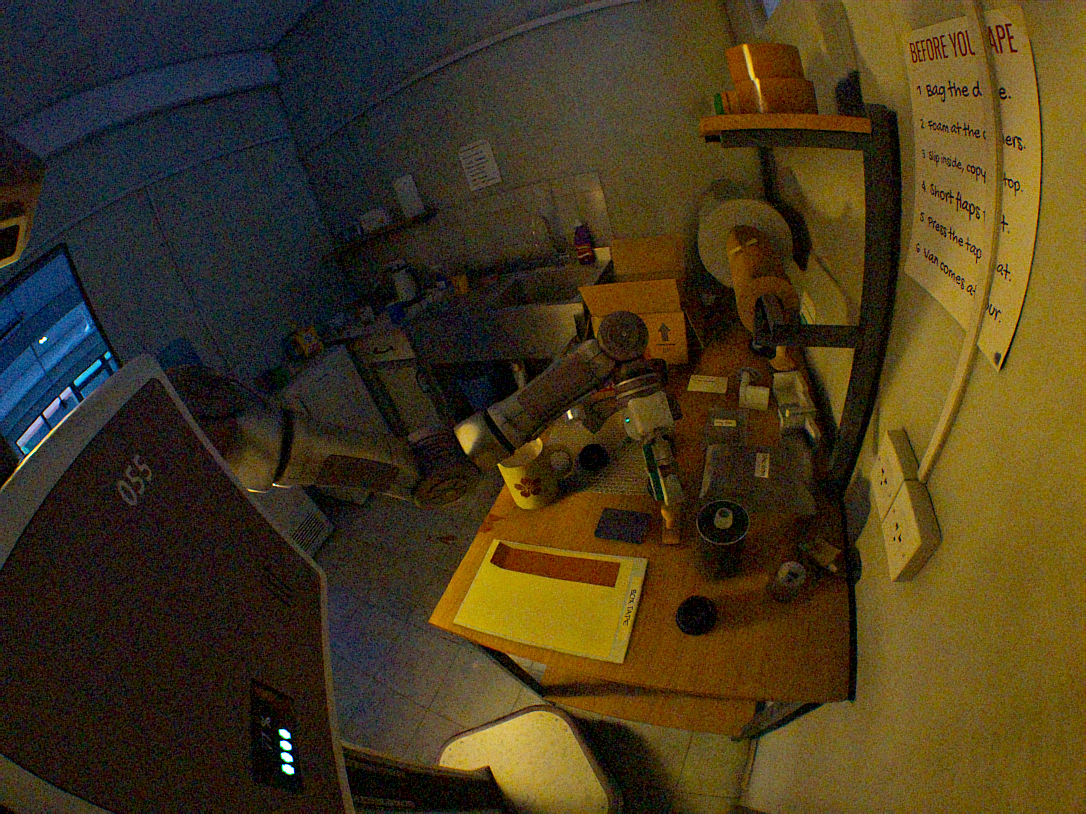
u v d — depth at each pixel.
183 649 0.117
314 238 2.162
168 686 0.093
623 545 0.662
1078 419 0.067
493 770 0.742
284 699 0.168
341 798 0.144
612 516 0.708
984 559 0.155
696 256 1.628
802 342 0.444
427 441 0.508
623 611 0.557
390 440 0.469
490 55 1.264
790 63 0.253
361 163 1.848
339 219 2.172
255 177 1.659
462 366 2.154
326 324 2.351
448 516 1.931
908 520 0.276
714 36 0.922
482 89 1.399
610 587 0.598
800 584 0.448
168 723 0.080
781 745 0.535
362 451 0.420
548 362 2.365
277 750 0.131
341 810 0.135
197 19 0.641
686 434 0.834
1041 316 0.096
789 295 0.490
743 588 0.524
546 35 1.137
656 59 1.085
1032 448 0.114
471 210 1.866
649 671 0.471
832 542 0.518
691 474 0.742
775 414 0.794
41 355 2.789
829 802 0.239
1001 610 0.116
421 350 1.880
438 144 1.660
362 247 2.259
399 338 1.887
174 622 0.121
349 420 2.032
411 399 2.183
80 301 2.363
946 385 0.244
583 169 1.547
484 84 1.378
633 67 1.144
